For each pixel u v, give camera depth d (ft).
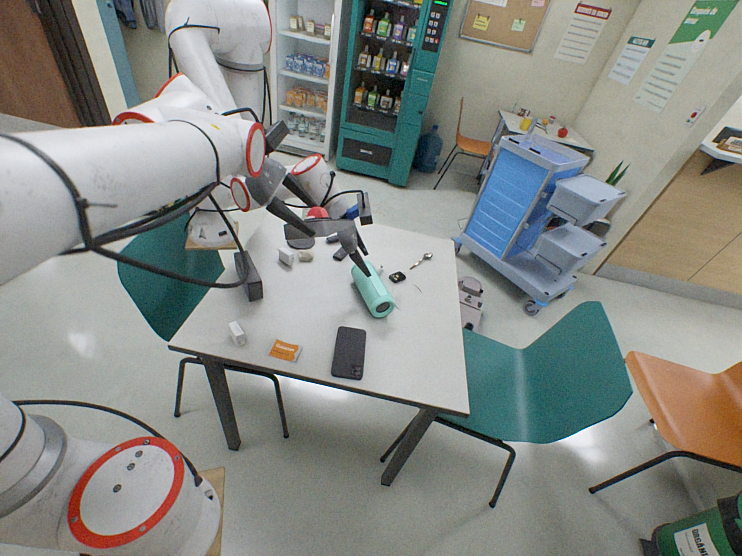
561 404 3.320
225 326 2.785
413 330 3.099
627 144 8.149
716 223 7.447
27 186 0.591
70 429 4.151
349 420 4.821
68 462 1.315
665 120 7.117
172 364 5.016
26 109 7.909
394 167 10.345
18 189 0.576
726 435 3.954
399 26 8.929
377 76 11.012
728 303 8.699
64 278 5.887
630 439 5.348
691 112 6.501
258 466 4.188
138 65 11.556
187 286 3.826
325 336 2.879
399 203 10.088
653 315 7.956
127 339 5.202
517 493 4.455
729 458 3.694
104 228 0.795
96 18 7.275
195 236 3.392
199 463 4.106
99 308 5.542
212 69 2.330
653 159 7.191
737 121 10.352
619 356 2.962
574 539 4.161
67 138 0.727
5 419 1.070
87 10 7.048
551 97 10.779
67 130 0.770
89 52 7.300
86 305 5.544
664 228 7.720
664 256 8.166
